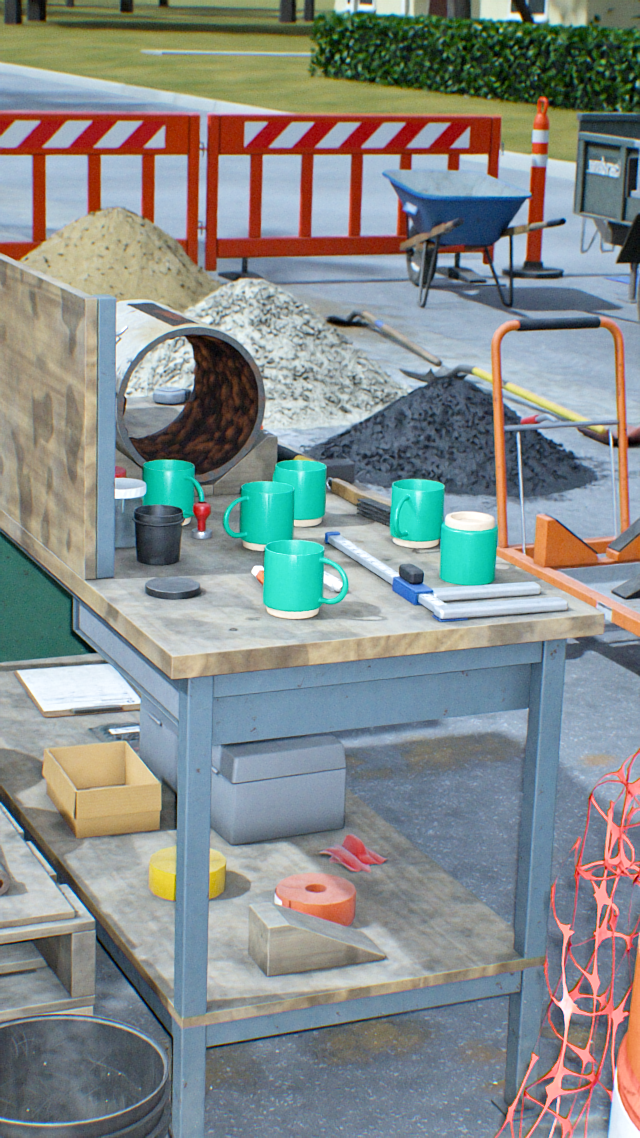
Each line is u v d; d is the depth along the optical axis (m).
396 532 3.515
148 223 11.141
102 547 3.309
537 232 13.503
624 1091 2.080
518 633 3.181
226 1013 3.191
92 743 4.273
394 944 3.426
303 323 9.195
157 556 3.402
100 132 12.235
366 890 3.626
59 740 4.284
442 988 3.347
